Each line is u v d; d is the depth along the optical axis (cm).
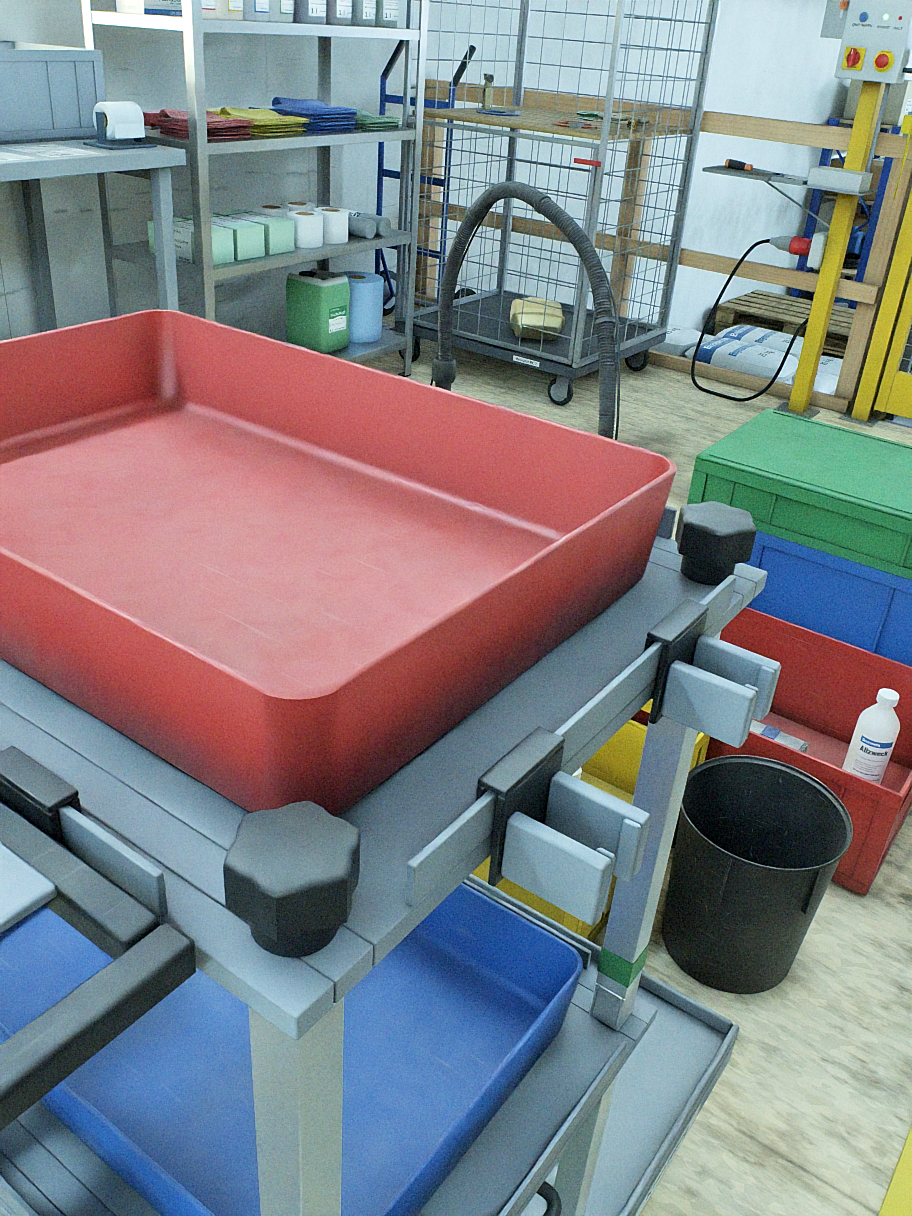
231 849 32.6
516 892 153.7
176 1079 70.7
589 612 52.1
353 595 53.5
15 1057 28.1
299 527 59.9
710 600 52.3
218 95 359.6
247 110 309.7
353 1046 74.0
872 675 193.7
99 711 42.6
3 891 32.3
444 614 39.4
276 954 33.5
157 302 369.6
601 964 75.0
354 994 77.9
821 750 199.6
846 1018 146.6
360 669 35.8
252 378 71.5
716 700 47.7
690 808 154.1
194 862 36.9
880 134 346.2
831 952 157.1
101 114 262.1
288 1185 40.3
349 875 32.2
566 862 37.5
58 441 68.9
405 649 37.5
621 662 50.3
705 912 143.7
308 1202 40.8
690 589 57.3
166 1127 67.6
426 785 41.4
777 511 199.1
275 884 31.4
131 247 315.8
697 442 348.0
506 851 39.2
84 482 63.5
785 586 204.1
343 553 57.5
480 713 45.9
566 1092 72.3
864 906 166.0
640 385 398.9
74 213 330.4
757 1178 124.9
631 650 51.3
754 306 782.0
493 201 209.4
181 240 299.7
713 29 352.8
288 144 302.5
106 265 317.4
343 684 35.0
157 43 333.0
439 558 57.7
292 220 319.8
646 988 127.4
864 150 335.9
